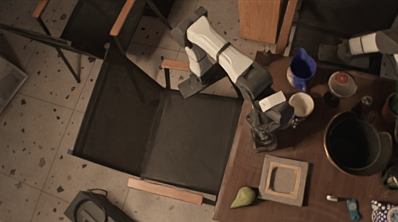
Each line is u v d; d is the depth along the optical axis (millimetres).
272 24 1855
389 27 1436
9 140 2139
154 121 1558
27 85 2272
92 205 1588
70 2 2482
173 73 2106
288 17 1377
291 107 764
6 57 2404
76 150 1125
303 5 1540
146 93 1489
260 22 1876
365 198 999
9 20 2541
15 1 2610
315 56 1529
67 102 2163
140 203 1853
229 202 1068
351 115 934
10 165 2072
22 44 2419
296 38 1576
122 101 1346
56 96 2195
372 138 948
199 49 938
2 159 2098
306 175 1057
